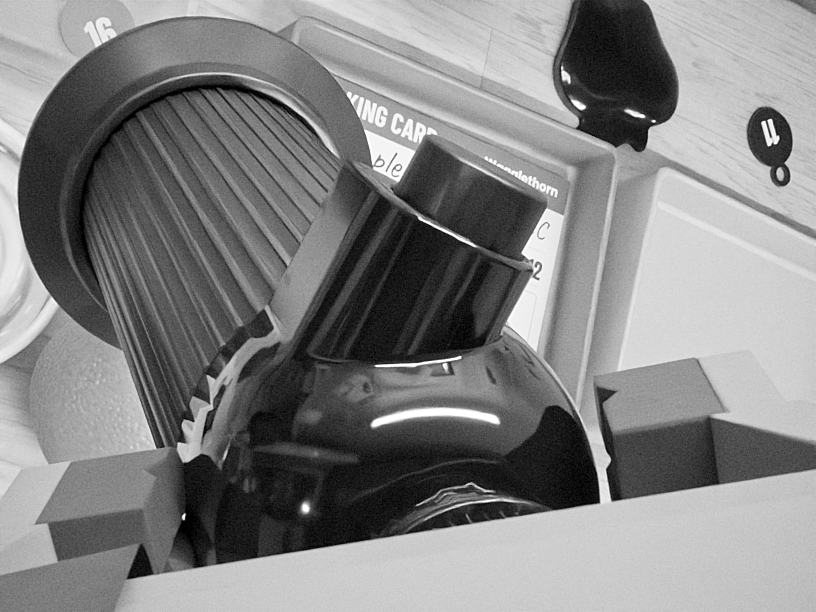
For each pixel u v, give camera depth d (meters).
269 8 0.609
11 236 0.534
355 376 0.129
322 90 0.238
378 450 0.125
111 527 0.126
